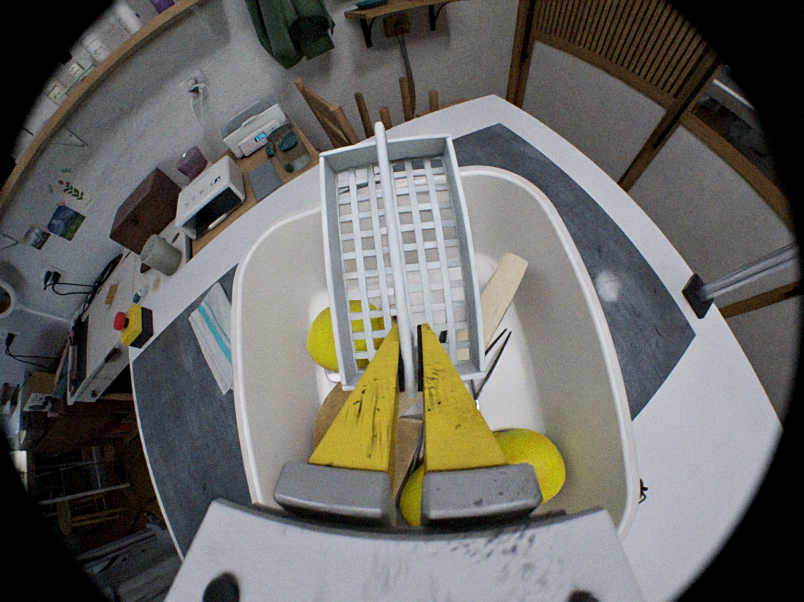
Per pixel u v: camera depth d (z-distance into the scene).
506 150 0.382
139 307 0.379
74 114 0.281
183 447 0.302
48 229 0.402
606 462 0.135
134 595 0.229
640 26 0.346
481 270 0.315
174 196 0.612
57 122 0.216
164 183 0.569
